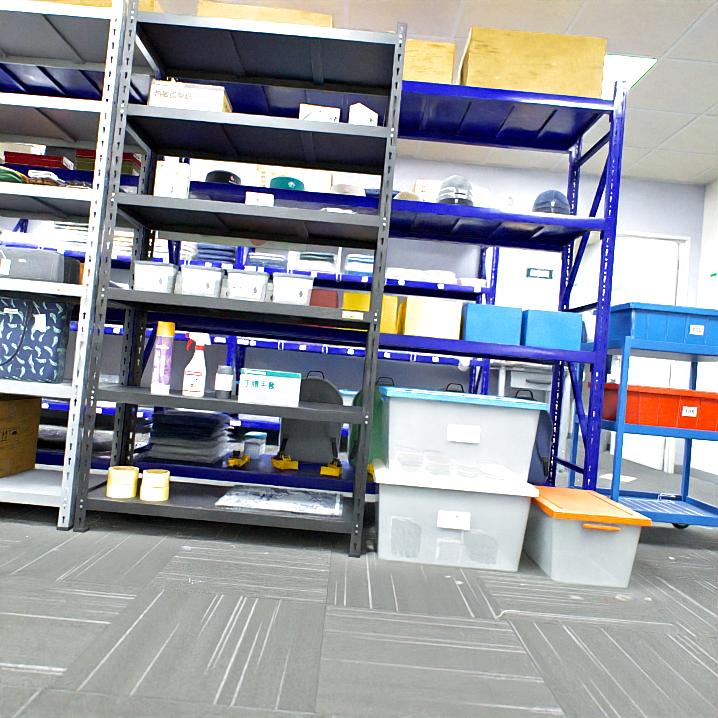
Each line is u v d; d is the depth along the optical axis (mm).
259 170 4527
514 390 5006
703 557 2376
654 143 4320
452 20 3063
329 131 2023
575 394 2648
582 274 7702
